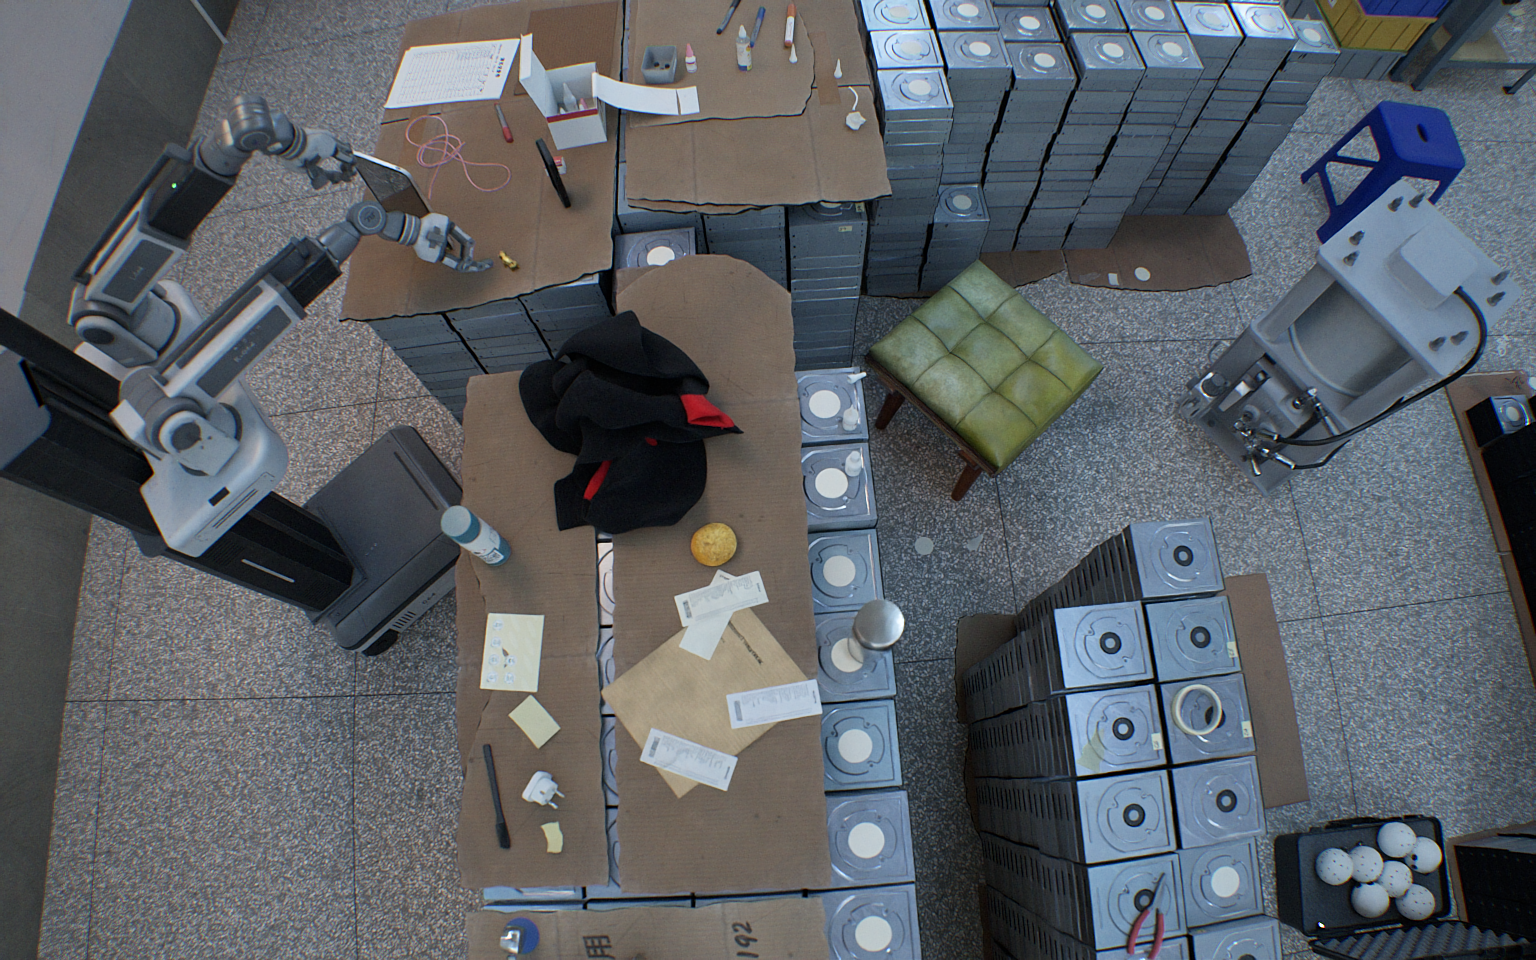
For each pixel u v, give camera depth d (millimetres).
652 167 1587
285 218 2797
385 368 2576
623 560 1340
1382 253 1673
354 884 2086
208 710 2238
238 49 3132
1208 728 1311
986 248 2631
